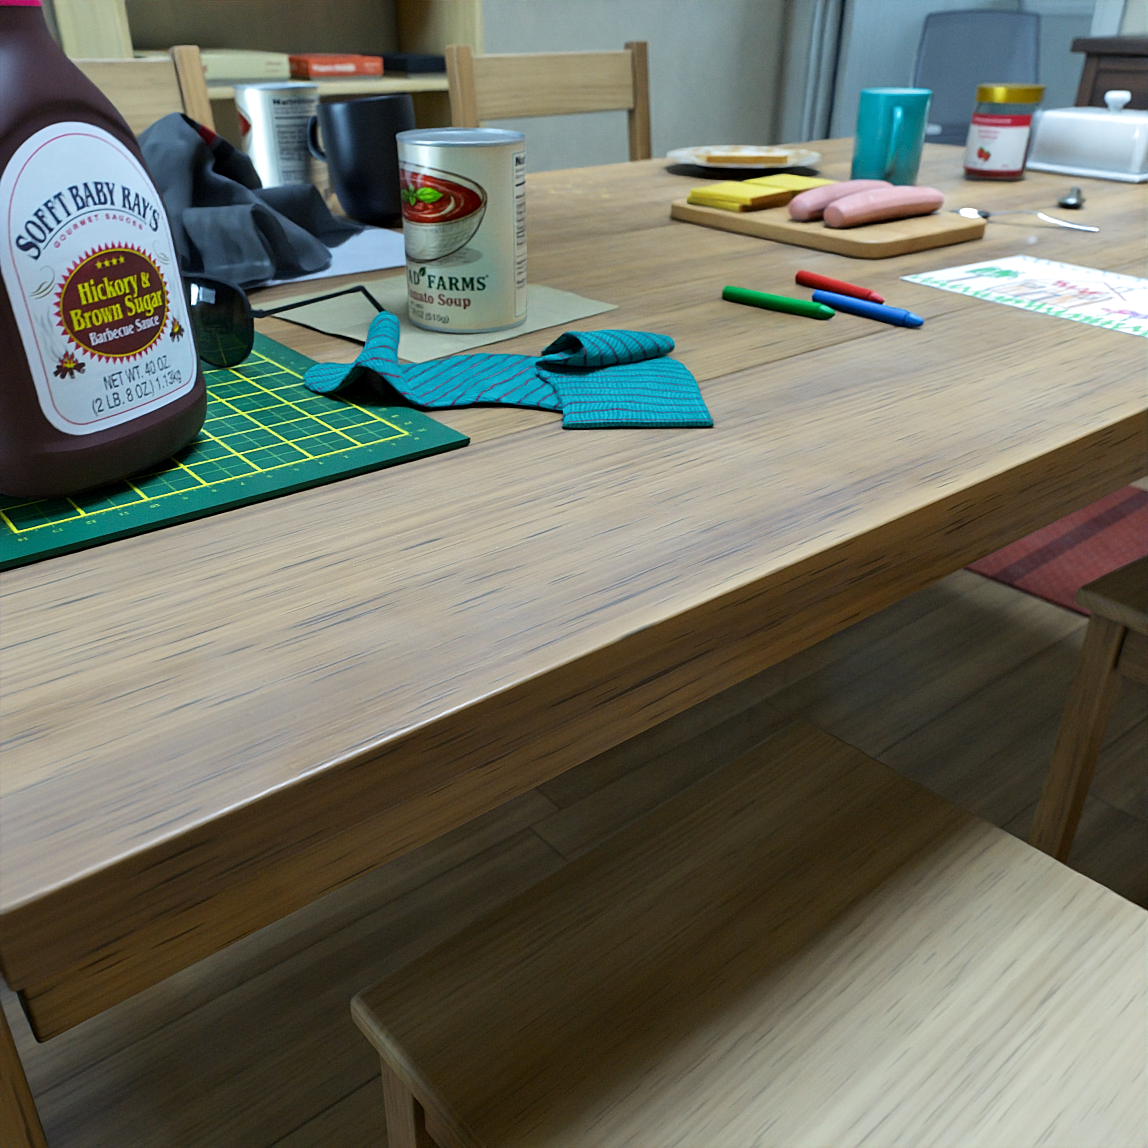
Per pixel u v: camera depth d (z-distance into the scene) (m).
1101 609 0.984
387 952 1.195
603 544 0.423
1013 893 0.654
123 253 0.433
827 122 3.741
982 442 0.523
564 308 0.747
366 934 1.217
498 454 0.507
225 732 0.313
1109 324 0.711
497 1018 0.571
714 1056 0.552
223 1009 1.129
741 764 0.761
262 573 0.399
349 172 0.980
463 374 0.603
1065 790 1.079
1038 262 0.880
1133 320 0.720
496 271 0.672
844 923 0.631
